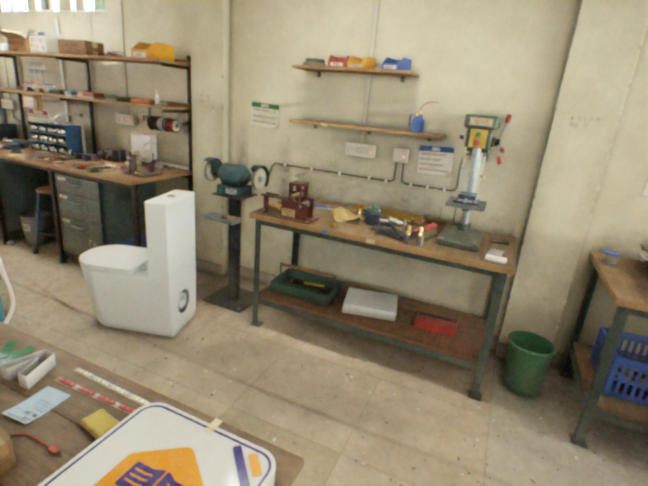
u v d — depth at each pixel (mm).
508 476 1790
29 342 1604
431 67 2474
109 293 2523
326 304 2662
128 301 2521
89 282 2528
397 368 2465
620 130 2171
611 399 1990
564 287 2404
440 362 2560
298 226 2419
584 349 2411
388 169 2742
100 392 1377
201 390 2144
